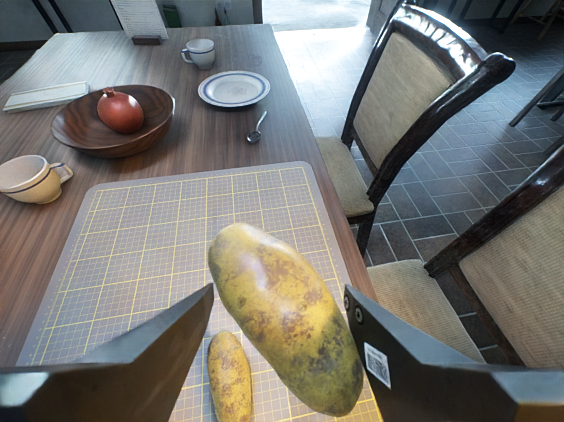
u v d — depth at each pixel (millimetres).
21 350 307
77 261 375
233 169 499
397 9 700
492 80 469
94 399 53
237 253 113
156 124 561
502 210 480
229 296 109
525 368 53
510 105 2088
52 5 2340
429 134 602
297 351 95
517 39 2996
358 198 830
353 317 106
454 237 1296
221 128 588
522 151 1726
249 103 617
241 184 475
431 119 564
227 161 519
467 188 1508
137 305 337
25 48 2623
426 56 618
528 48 2833
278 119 613
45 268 372
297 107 647
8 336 316
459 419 54
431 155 1688
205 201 448
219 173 492
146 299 342
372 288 360
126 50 848
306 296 104
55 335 314
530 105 1762
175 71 760
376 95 773
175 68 772
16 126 582
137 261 376
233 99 652
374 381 90
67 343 309
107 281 357
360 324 100
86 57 811
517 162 1656
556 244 410
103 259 378
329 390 93
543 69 2510
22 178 443
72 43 878
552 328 421
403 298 627
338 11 3563
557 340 415
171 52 843
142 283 356
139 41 865
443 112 543
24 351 303
